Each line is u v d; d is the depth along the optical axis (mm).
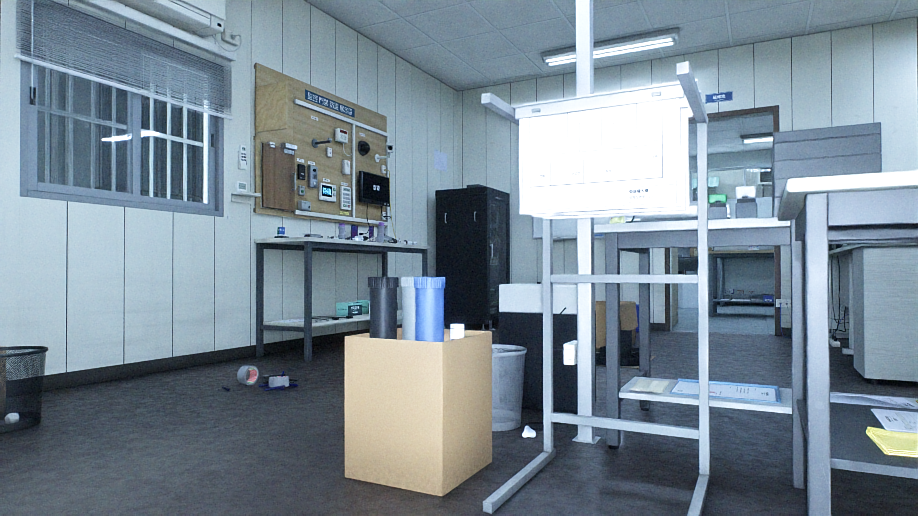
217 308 3808
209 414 2410
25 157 2823
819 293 1054
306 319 3867
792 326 1581
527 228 6435
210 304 3760
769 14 4817
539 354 2444
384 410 1605
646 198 1405
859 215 1036
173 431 2152
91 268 3093
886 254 3000
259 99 4065
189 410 2480
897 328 2976
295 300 4447
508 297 2510
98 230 3127
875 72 4998
